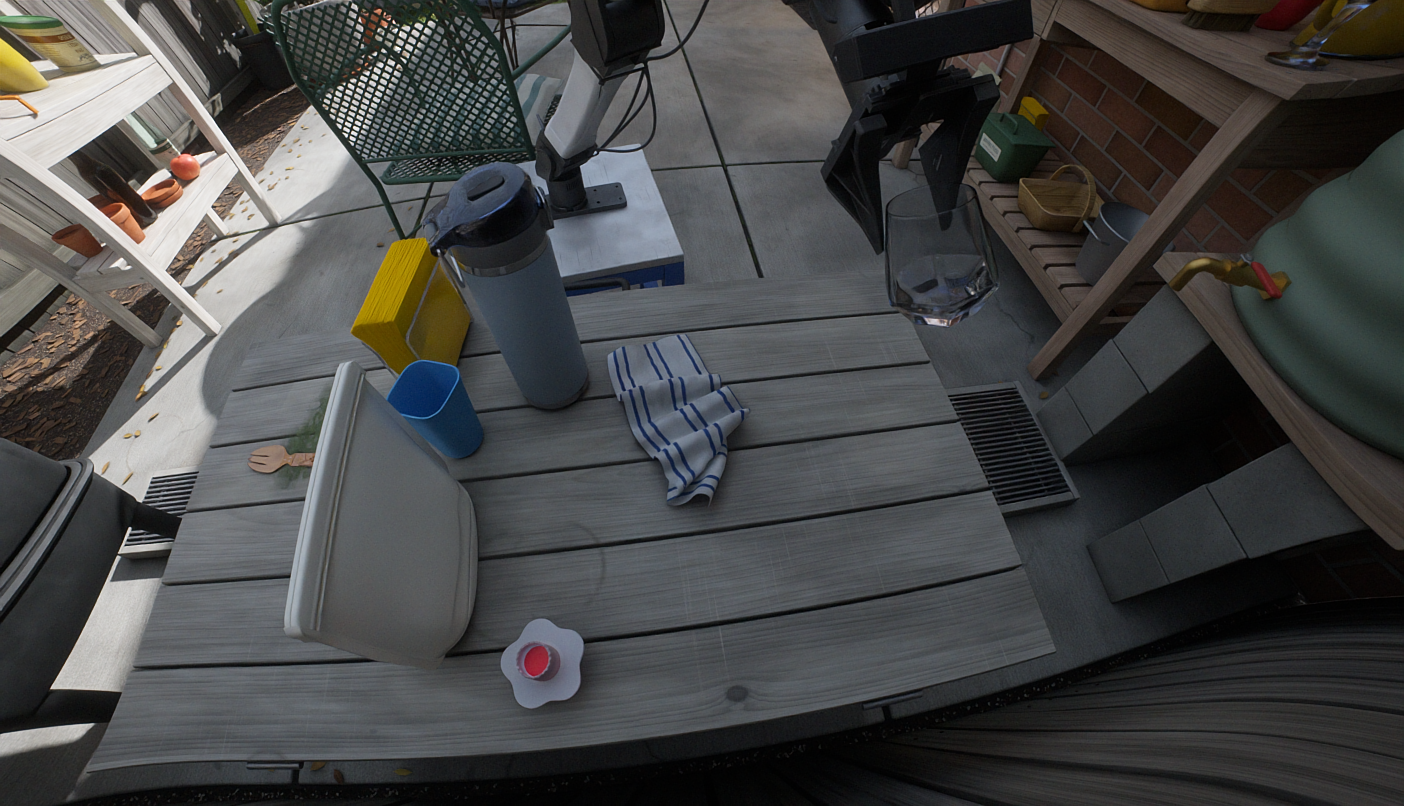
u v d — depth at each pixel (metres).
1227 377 0.816
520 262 0.366
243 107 2.383
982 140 1.377
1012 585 0.436
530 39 2.618
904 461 0.508
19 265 1.382
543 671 0.347
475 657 0.404
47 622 0.568
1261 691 0.390
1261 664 0.500
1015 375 1.272
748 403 0.546
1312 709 0.320
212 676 0.381
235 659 0.391
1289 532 0.584
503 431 0.526
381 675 0.393
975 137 0.327
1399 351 0.468
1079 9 0.886
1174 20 0.718
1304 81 0.555
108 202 1.116
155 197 1.185
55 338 1.388
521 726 0.377
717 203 1.662
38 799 0.728
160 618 0.405
